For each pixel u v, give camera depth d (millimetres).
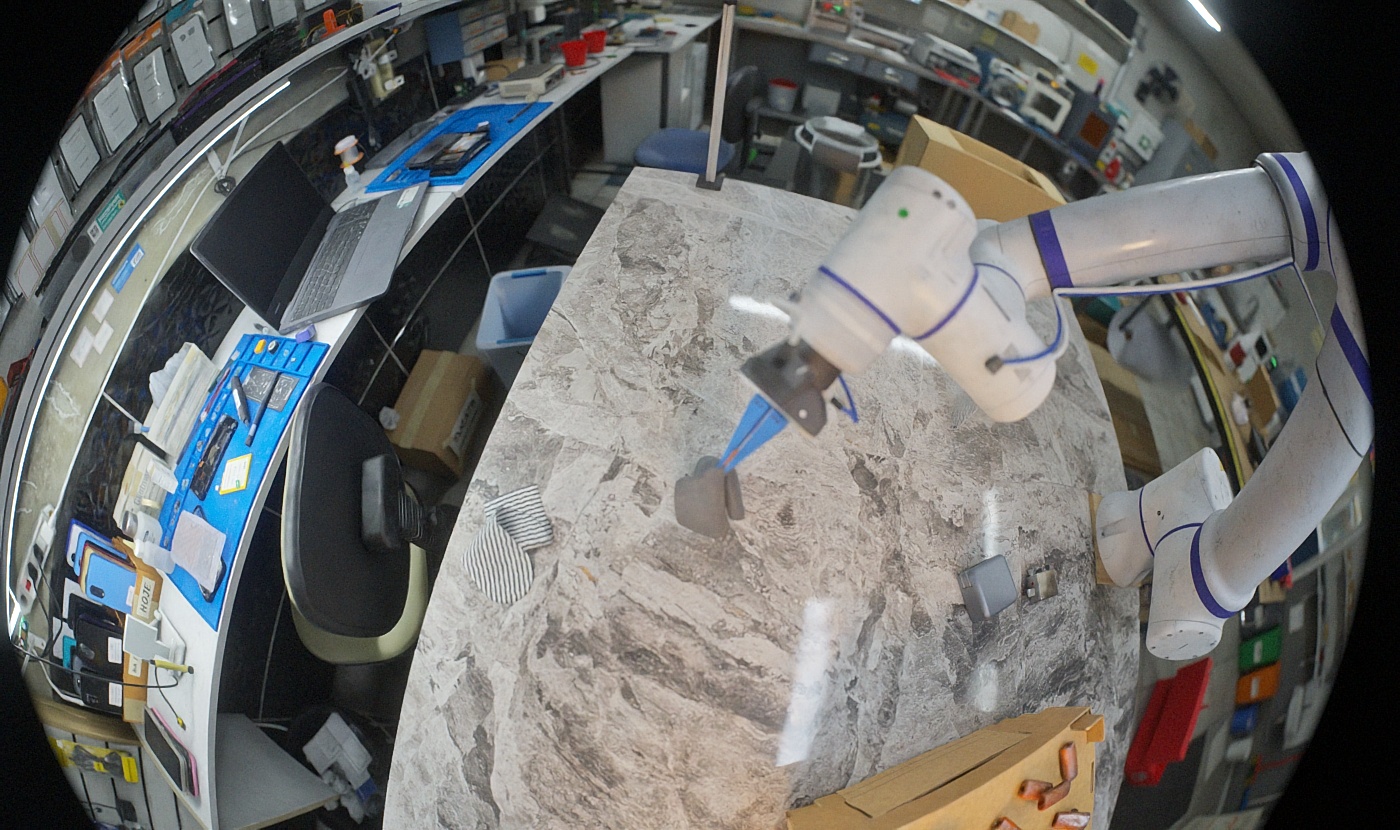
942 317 322
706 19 1687
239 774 348
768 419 431
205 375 468
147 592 276
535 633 493
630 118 1912
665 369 670
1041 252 315
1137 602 508
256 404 466
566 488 579
